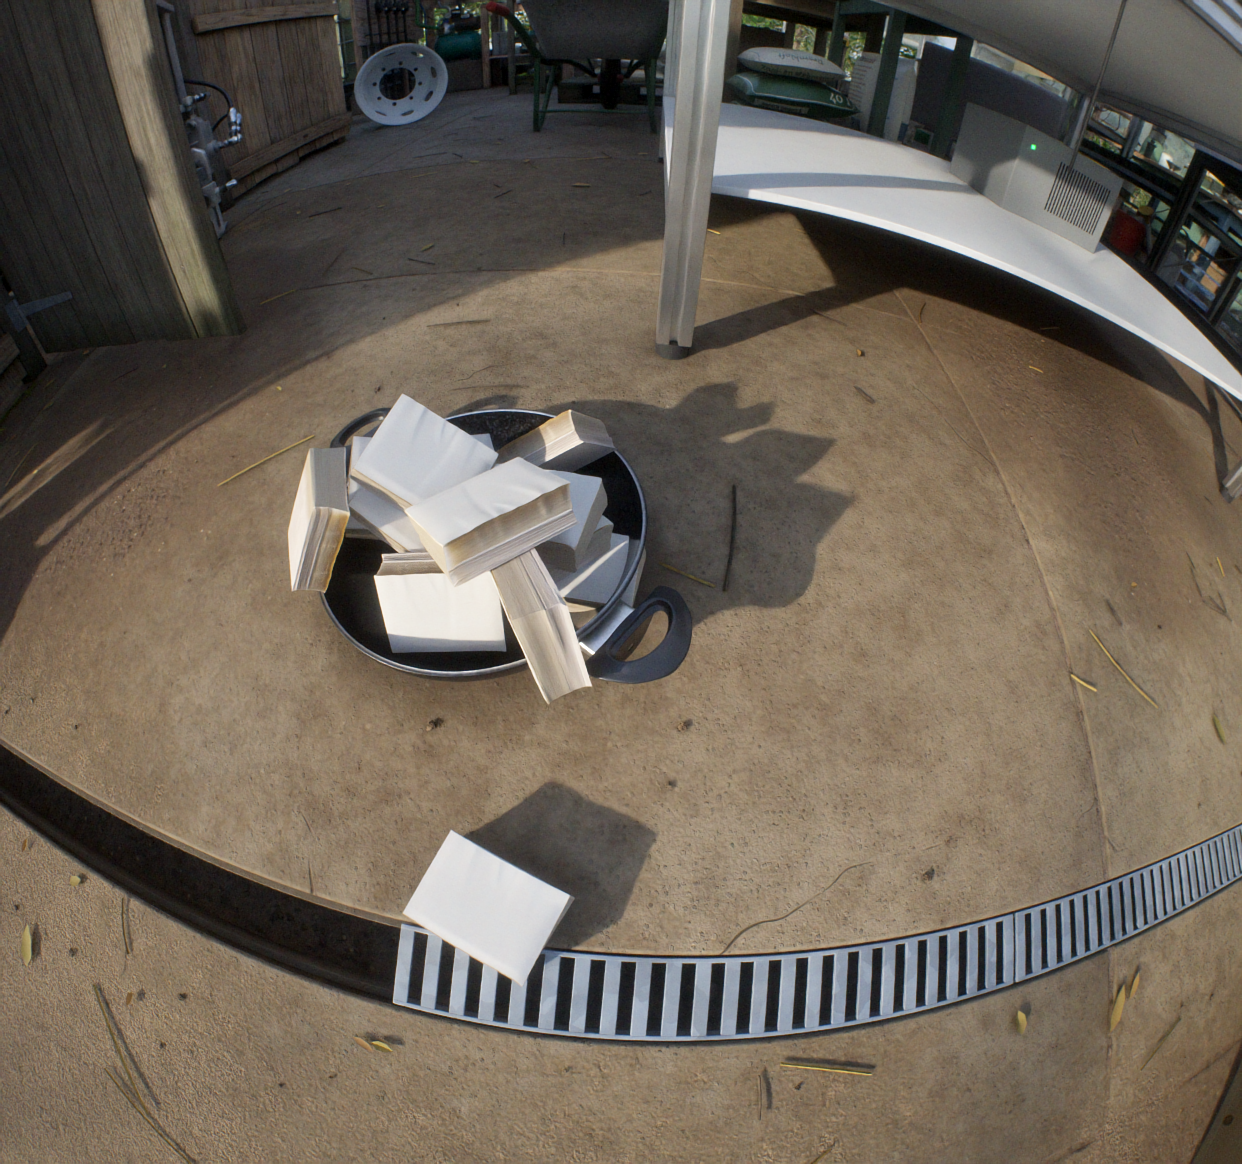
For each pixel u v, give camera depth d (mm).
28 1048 160
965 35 837
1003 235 612
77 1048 183
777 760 402
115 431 632
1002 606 486
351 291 825
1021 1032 243
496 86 3414
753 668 447
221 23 867
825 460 590
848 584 496
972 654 454
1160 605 490
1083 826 345
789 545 520
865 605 483
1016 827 355
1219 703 400
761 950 319
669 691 435
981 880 333
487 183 1201
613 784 392
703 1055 273
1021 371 780
